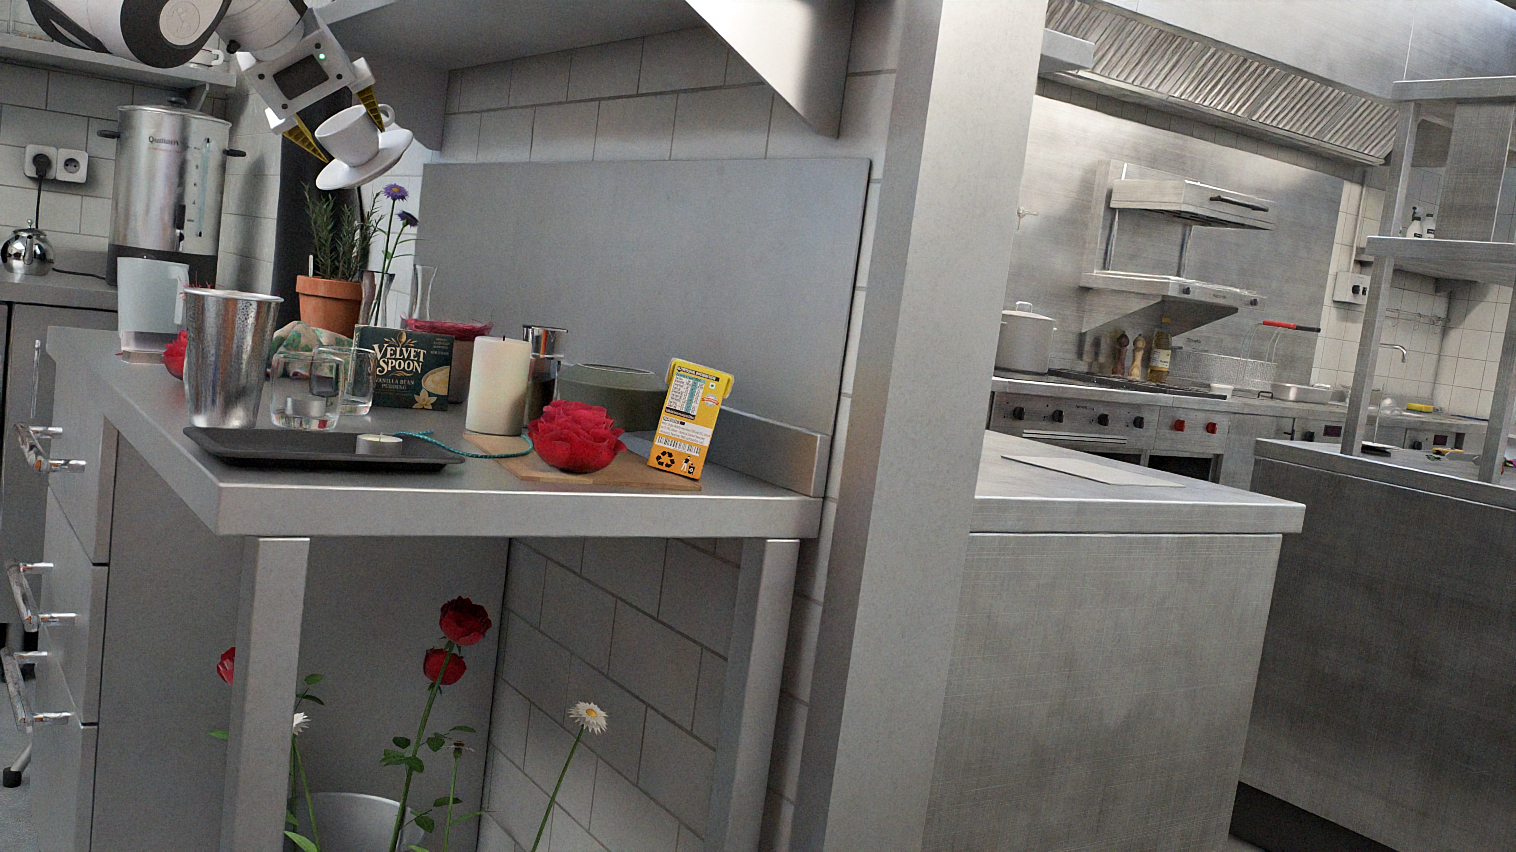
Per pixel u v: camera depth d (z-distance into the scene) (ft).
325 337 5.850
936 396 4.039
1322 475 9.278
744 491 4.092
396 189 6.023
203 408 3.924
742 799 4.191
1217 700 5.636
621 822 5.163
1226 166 18.974
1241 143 19.103
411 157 7.506
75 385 5.801
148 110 9.488
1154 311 18.637
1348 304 21.174
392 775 6.008
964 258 4.009
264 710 3.313
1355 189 20.783
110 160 11.202
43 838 6.136
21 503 9.387
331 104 8.253
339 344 5.915
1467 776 8.329
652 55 5.230
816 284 4.232
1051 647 5.006
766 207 4.485
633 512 3.802
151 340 5.436
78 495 5.566
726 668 4.599
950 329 4.026
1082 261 17.696
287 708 3.344
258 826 3.352
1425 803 8.547
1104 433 14.877
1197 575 5.418
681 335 4.910
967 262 4.019
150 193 9.565
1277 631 9.517
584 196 5.624
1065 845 5.247
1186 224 18.384
